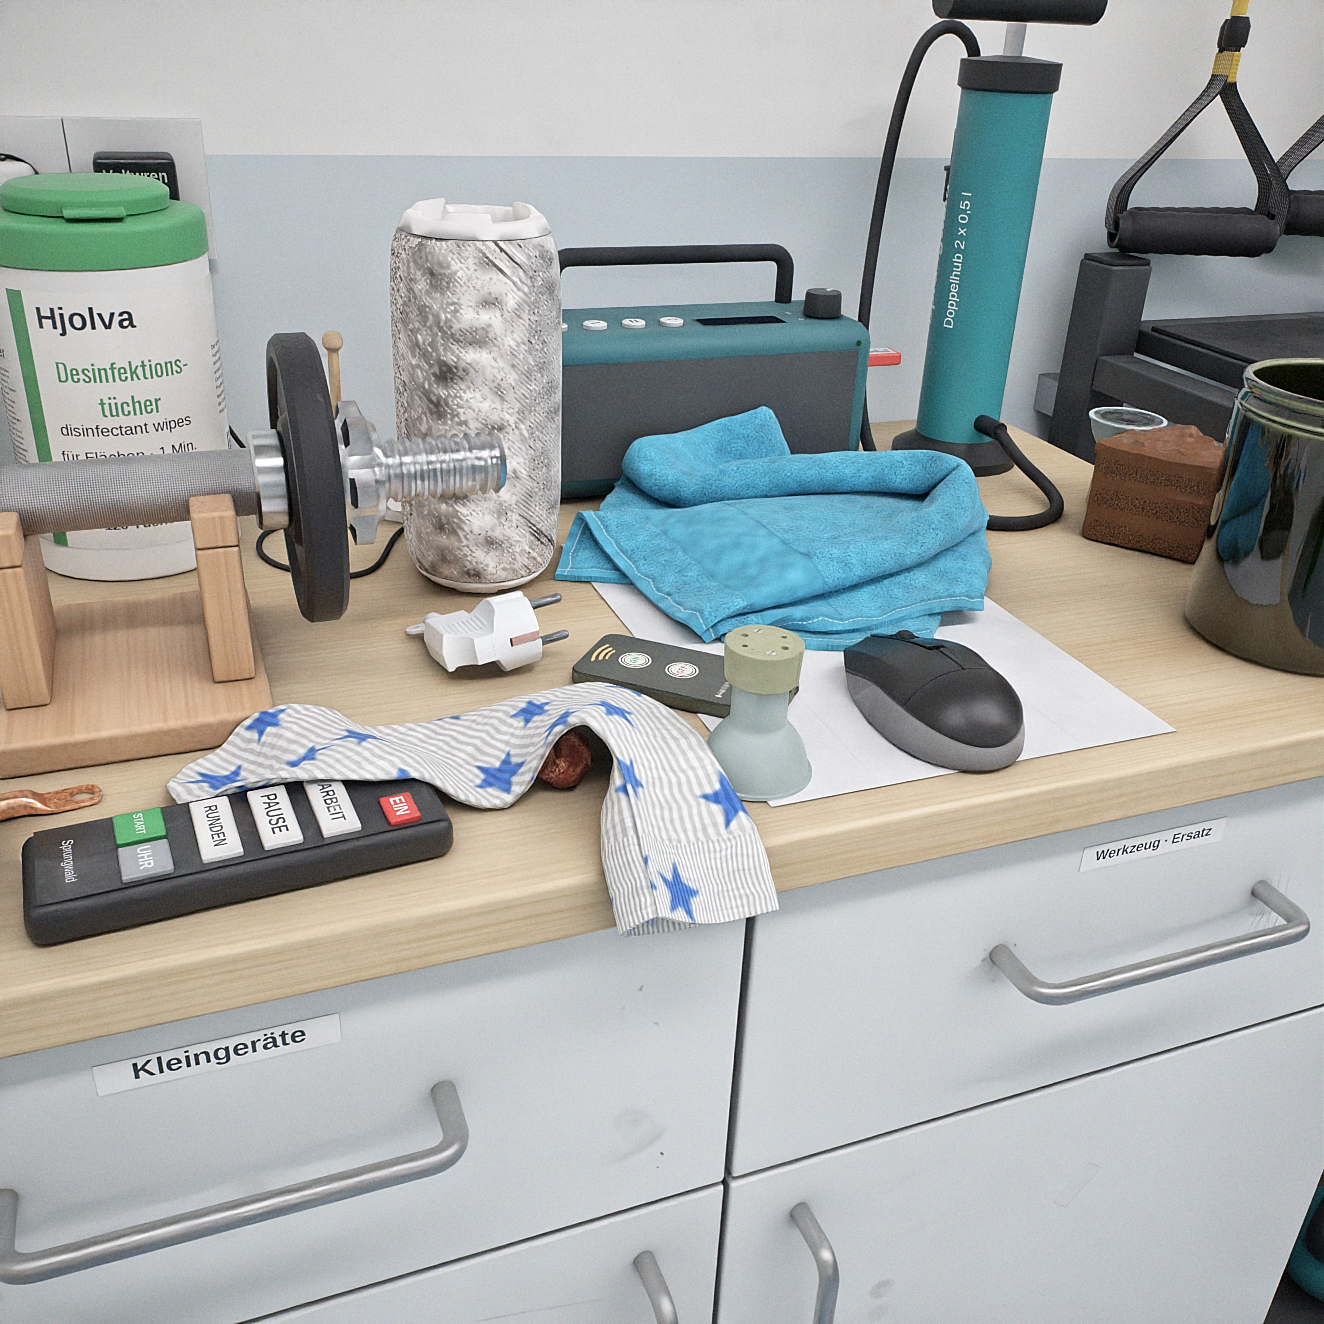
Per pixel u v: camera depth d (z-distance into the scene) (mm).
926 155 950
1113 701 618
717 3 847
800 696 610
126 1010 430
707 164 893
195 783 507
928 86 927
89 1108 455
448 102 814
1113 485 790
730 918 484
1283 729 602
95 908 430
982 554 717
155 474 544
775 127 899
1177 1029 688
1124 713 608
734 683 519
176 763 536
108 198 625
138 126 750
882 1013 592
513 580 694
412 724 565
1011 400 1077
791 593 661
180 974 431
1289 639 645
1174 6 970
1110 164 1011
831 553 672
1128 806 573
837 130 916
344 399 873
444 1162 478
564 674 621
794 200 928
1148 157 950
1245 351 934
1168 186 1040
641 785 493
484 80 816
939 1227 689
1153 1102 712
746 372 827
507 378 636
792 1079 589
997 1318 755
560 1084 536
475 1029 505
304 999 468
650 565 705
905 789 541
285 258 820
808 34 878
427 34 792
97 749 527
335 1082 491
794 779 532
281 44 766
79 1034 427
